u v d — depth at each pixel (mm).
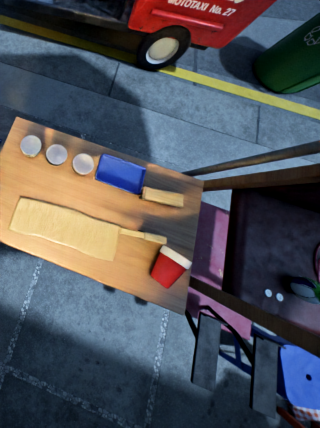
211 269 984
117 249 569
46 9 1388
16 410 1028
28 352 1096
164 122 1492
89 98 1542
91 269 554
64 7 1347
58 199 607
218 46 1276
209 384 660
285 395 827
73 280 1196
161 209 602
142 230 584
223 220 1049
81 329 1128
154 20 1237
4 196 607
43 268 1212
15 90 1555
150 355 1098
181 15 1163
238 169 1397
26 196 608
